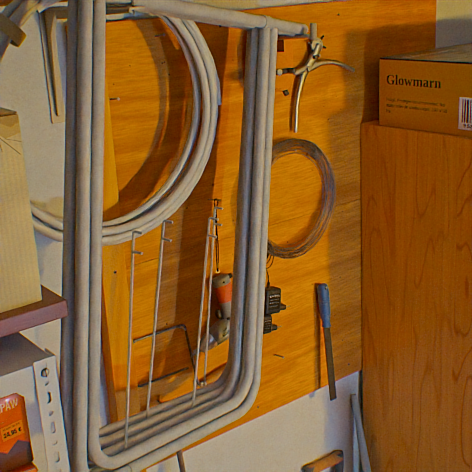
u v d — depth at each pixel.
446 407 2.027
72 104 1.210
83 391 1.270
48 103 1.536
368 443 2.300
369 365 2.221
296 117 1.881
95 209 1.245
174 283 1.788
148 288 1.748
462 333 1.931
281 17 1.816
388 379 2.173
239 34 1.755
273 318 1.999
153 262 1.742
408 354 2.091
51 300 1.220
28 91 1.506
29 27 1.482
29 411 1.651
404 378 2.123
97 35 1.202
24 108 1.509
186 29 1.549
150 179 1.692
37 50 1.500
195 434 1.543
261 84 1.583
